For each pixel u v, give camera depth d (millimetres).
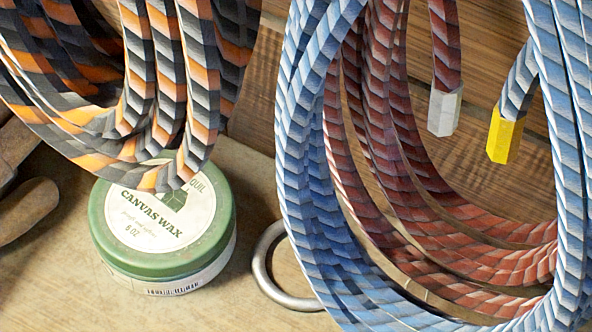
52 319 778
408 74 704
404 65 497
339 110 490
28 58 534
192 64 463
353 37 481
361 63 479
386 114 496
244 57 498
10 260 801
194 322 776
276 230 802
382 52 461
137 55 479
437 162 750
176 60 479
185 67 488
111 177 575
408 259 546
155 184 556
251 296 785
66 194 827
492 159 434
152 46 479
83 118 547
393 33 455
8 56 546
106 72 568
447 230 542
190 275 770
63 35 551
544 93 354
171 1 454
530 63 386
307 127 434
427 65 689
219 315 779
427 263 571
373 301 517
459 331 507
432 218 541
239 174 834
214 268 784
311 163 463
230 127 847
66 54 567
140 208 778
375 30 452
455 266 546
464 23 647
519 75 394
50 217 817
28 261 800
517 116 412
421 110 719
